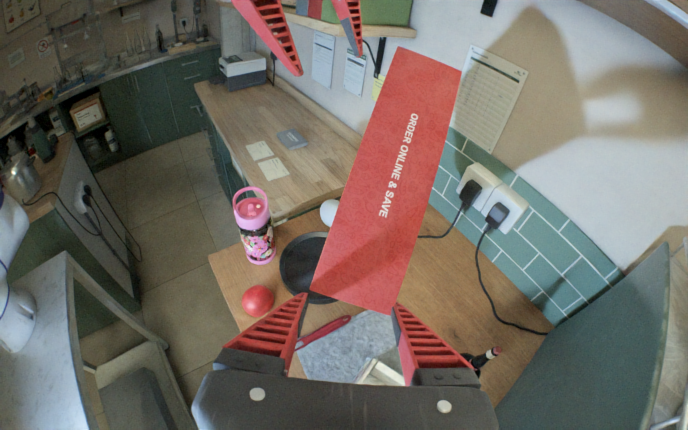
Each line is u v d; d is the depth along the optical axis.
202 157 2.255
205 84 1.291
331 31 0.490
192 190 1.972
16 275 0.604
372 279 0.191
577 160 0.416
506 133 0.526
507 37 0.420
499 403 0.404
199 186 2.010
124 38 1.724
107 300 0.752
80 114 1.548
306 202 0.781
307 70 1.061
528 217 0.550
